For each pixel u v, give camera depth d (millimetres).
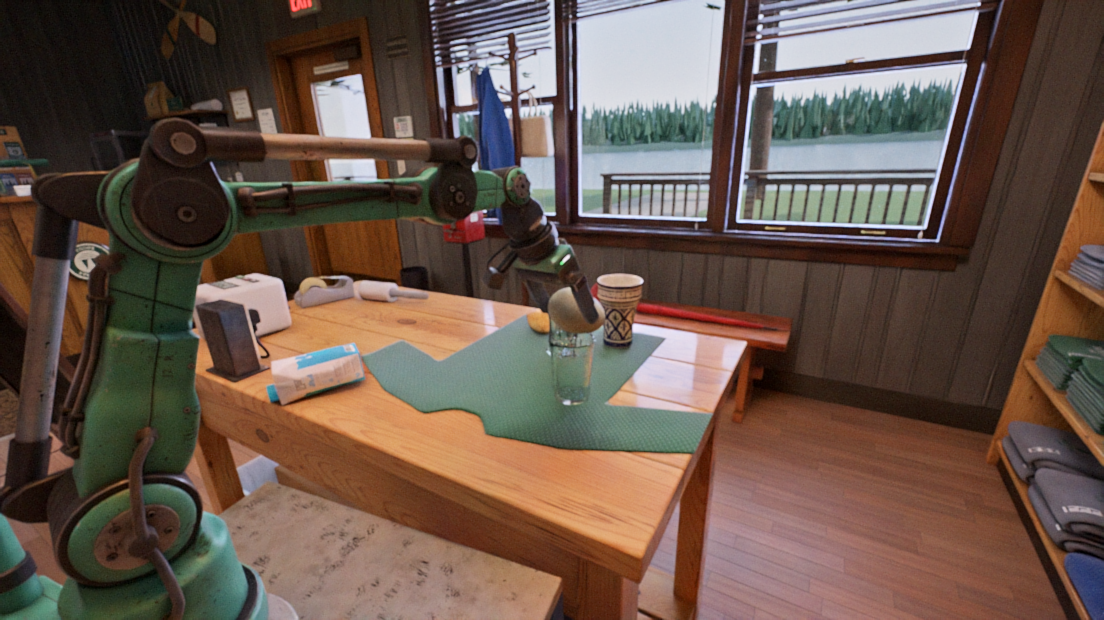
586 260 2874
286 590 484
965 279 1969
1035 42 1669
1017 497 1674
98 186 296
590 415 706
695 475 1013
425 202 409
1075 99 1663
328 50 3587
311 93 3828
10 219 2802
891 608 1335
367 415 735
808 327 2340
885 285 2120
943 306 2035
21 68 4497
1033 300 1881
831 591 1391
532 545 621
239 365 875
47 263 292
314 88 3836
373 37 3191
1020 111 1739
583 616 581
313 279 1297
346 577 496
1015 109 1744
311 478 908
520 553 640
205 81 4373
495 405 743
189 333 313
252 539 552
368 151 330
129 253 291
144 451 285
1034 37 1667
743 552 1534
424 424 704
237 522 579
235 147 270
